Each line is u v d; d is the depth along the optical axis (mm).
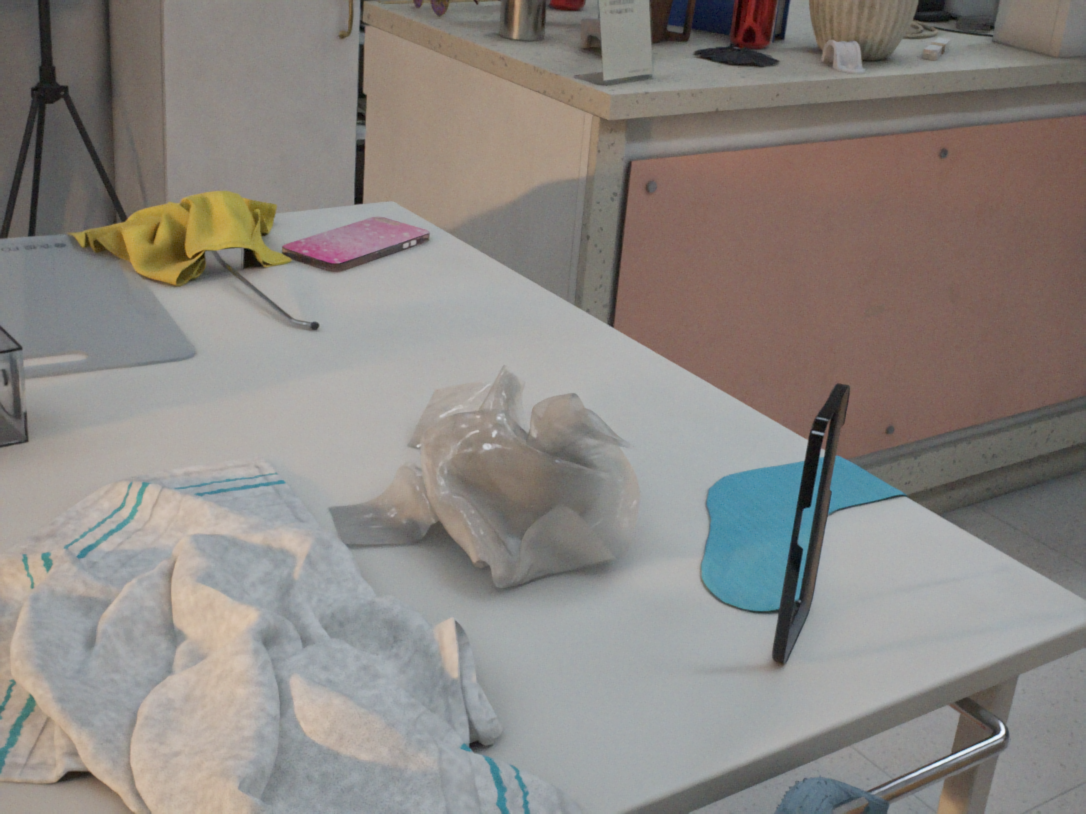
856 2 2297
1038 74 2480
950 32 2713
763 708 852
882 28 2318
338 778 729
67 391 1171
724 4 2474
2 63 3505
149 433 1114
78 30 3577
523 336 1359
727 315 2309
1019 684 2367
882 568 1015
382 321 1365
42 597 858
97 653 819
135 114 3549
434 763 737
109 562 937
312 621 861
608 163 2048
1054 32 2543
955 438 2810
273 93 3517
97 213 3778
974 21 2730
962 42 2619
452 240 1603
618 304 2169
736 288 2298
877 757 2160
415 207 2478
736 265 2279
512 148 2202
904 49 2501
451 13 2465
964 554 1043
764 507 1079
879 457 2695
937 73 2335
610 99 1985
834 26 2335
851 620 949
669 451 1159
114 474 1050
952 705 933
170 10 3299
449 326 1367
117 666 825
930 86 2338
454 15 2450
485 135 2259
